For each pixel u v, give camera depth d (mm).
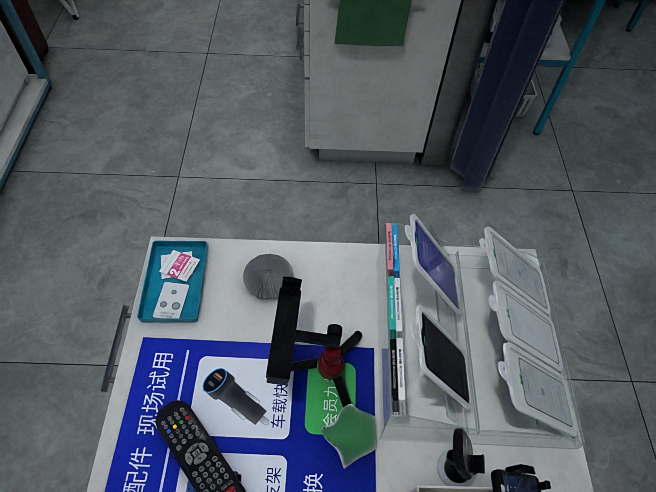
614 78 2557
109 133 2251
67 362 1680
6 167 2058
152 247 960
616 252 1982
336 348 770
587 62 2621
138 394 822
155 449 777
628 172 2212
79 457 1522
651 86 2531
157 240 968
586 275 1920
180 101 2376
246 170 2156
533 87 2302
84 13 2727
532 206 2094
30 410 1593
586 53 2661
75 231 1963
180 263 952
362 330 898
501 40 1613
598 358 1741
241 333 888
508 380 695
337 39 1655
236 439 789
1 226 1966
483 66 1706
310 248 989
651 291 1891
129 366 851
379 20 1595
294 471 766
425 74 1828
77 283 1841
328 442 790
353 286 946
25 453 1524
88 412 1594
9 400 1608
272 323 900
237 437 790
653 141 2321
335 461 775
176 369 847
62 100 2357
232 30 2682
